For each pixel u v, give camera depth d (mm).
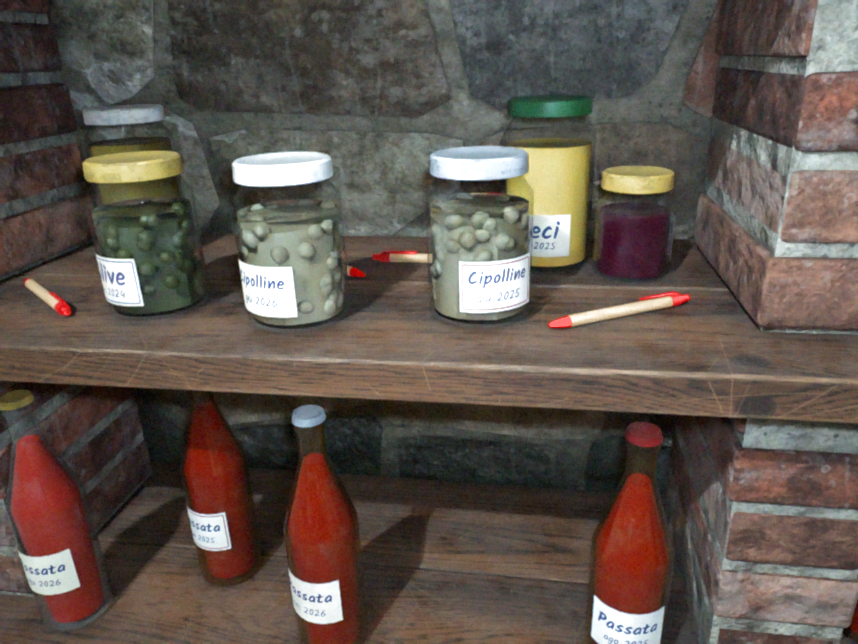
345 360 496
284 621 723
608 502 897
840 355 476
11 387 721
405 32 741
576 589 753
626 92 730
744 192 571
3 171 700
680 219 772
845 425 535
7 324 584
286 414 964
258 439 988
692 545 718
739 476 561
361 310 589
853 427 534
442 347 510
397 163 798
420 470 965
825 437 541
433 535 846
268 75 783
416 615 725
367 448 966
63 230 783
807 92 446
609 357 484
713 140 682
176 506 917
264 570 796
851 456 541
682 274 652
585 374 469
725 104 634
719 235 627
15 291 670
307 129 805
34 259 740
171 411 996
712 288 614
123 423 917
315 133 801
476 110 766
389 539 842
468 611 728
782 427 544
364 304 603
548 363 478
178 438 1013
